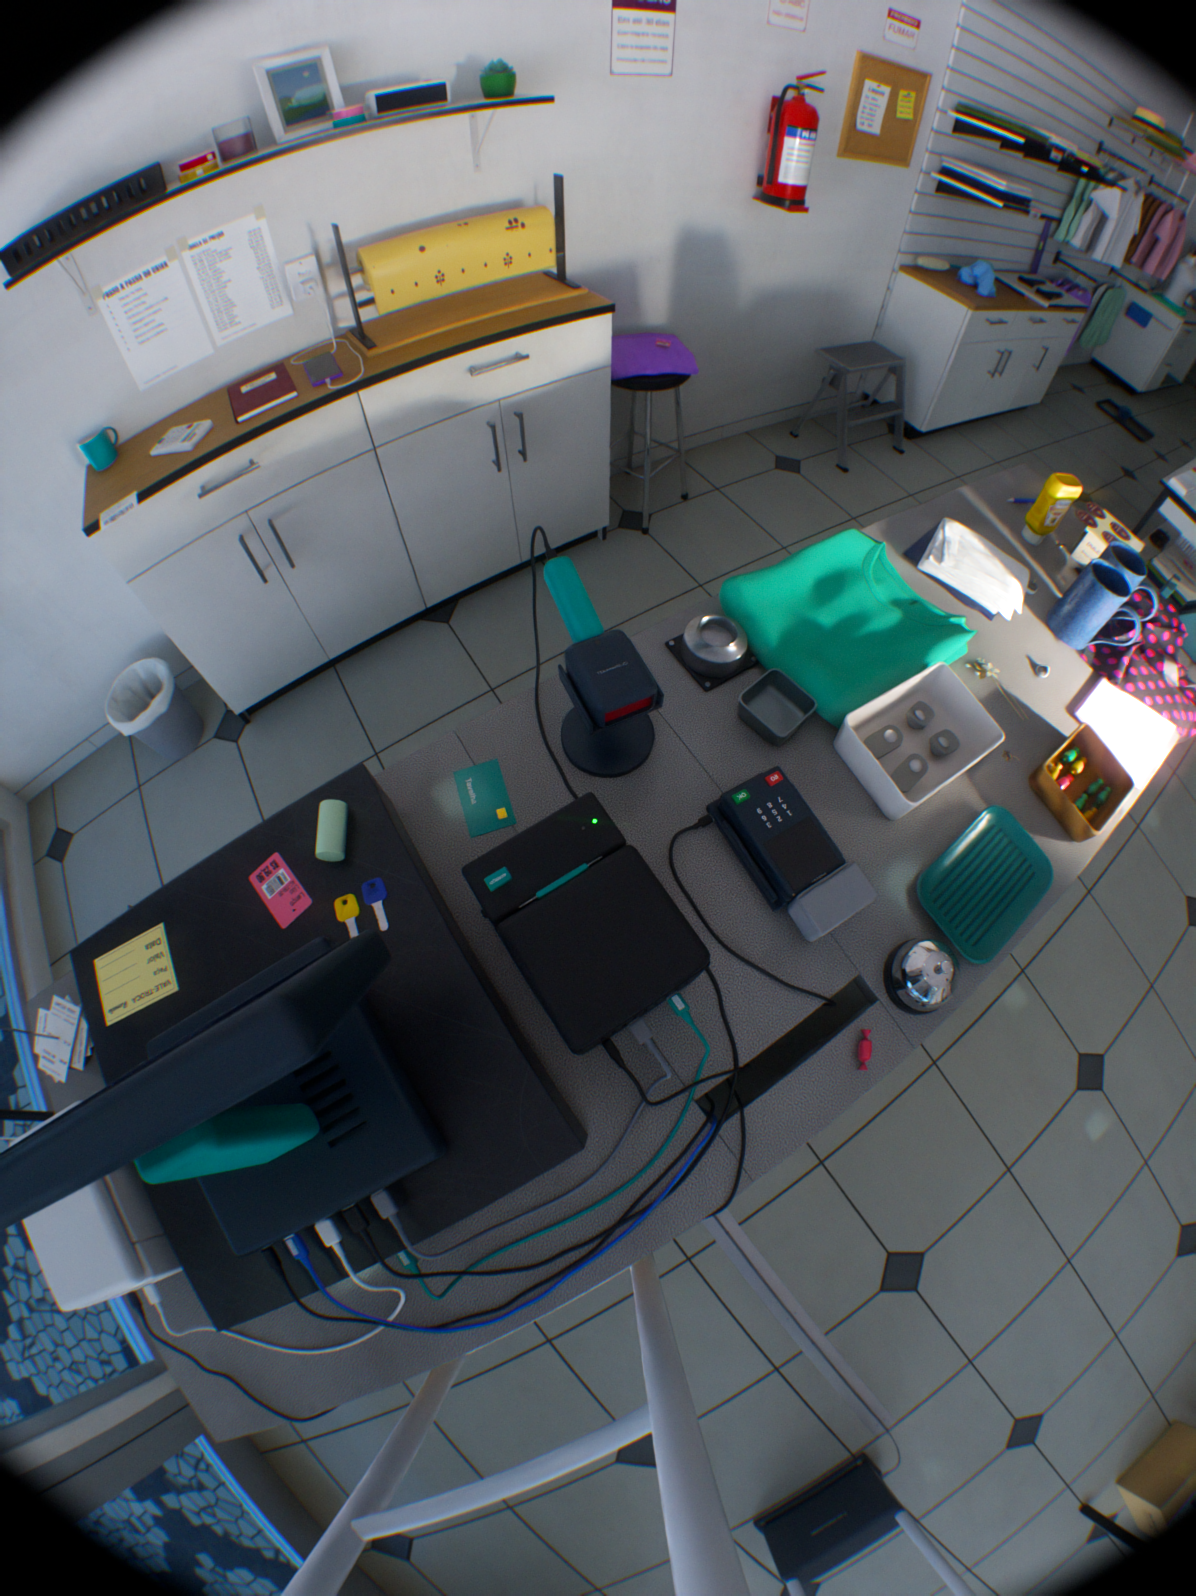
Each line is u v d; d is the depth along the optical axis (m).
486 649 1.904
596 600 1.996
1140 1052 1.391
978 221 1.806
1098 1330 1.035
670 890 0.650
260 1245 0.369
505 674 1.865
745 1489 0.922
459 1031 0.491
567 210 1.250
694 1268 1.206
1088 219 1.748
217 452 1.044
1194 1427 0.773
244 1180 0.390
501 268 1.190
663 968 0.481
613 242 1.406
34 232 0.463
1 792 1.496
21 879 1.446
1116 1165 1.254
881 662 0.754
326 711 1.801
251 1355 0.414
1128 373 3.189
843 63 1.004
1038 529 0.882
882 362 2.078
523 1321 0.462
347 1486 0.869
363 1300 0.459
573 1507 0.896
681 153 1.203
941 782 0.707
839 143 1.306
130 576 1.126
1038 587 0.873
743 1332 1.131
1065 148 1.181
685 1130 0.549
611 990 0.473
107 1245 0.345
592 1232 0.505
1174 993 1.462
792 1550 0.712
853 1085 0.566
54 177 0.475
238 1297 0.373
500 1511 0.880
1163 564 1.854
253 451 1.109
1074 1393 0.951
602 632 0.611
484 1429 0.996
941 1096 1.374
